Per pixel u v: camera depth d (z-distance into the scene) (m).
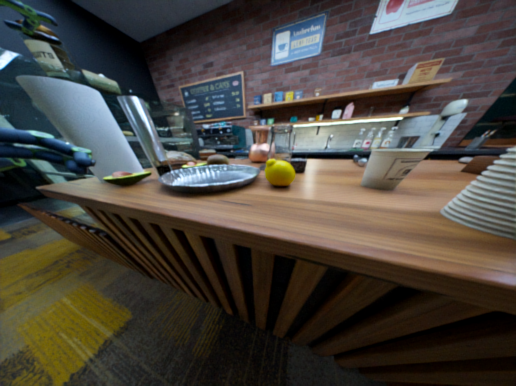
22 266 1.022
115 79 1.930
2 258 1.105
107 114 0.338
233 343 0.590
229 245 0.240
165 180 0.329
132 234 0.418
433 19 1.208
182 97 2.356
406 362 0.271
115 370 0.529
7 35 1.217
